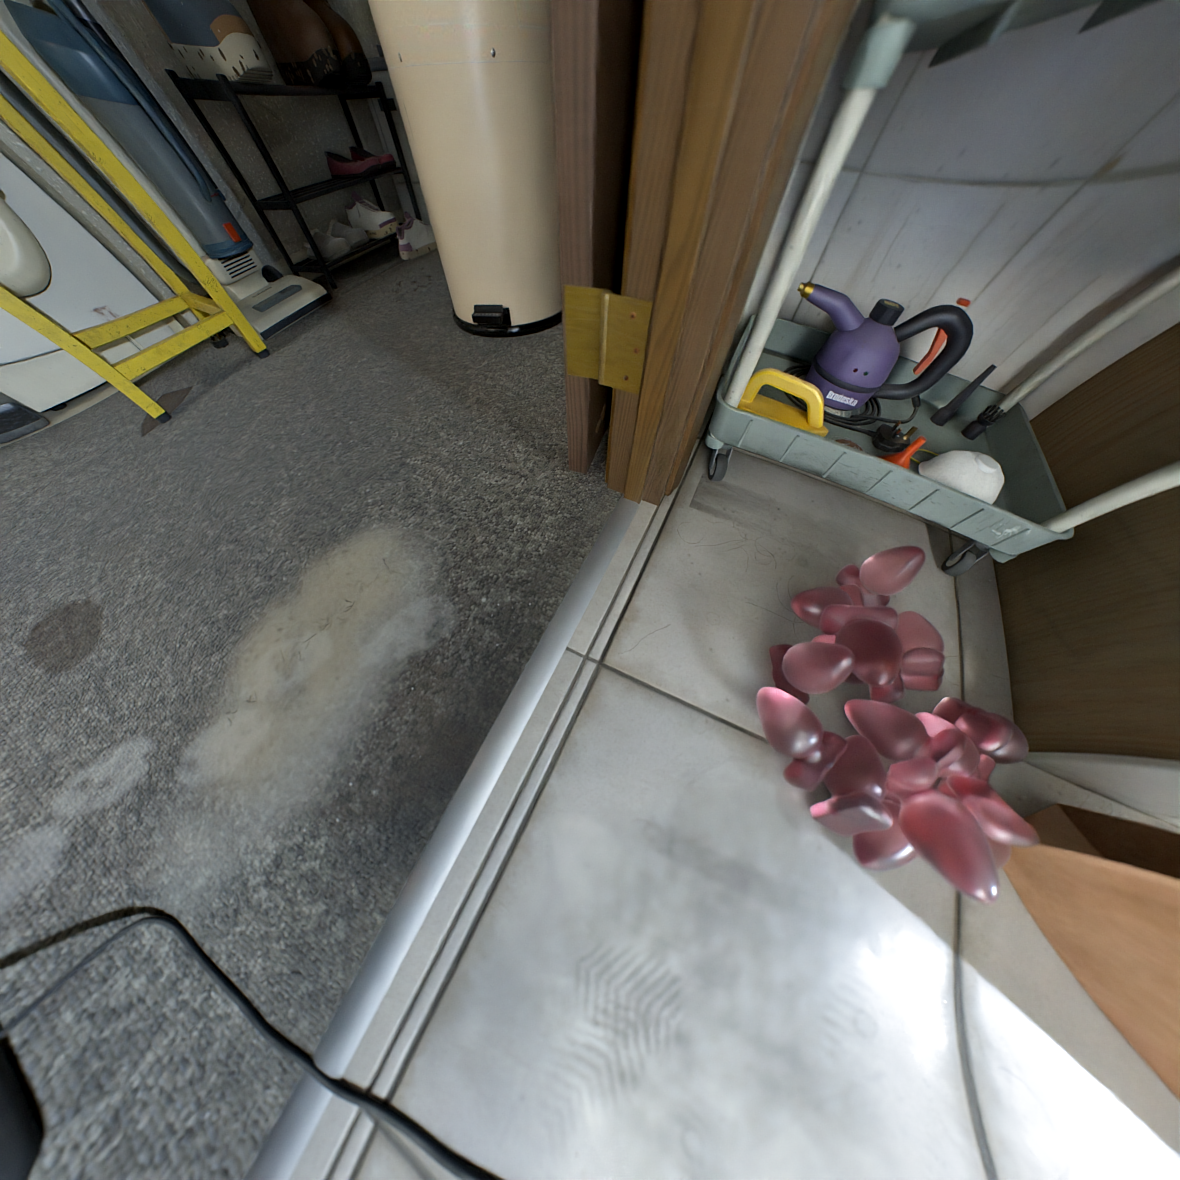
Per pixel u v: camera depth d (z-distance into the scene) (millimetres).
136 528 535
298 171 917
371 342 813
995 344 439
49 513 562
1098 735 286
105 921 280
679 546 495
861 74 179
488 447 599
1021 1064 237
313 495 555
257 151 825
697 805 343
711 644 426
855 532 509
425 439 614
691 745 371
